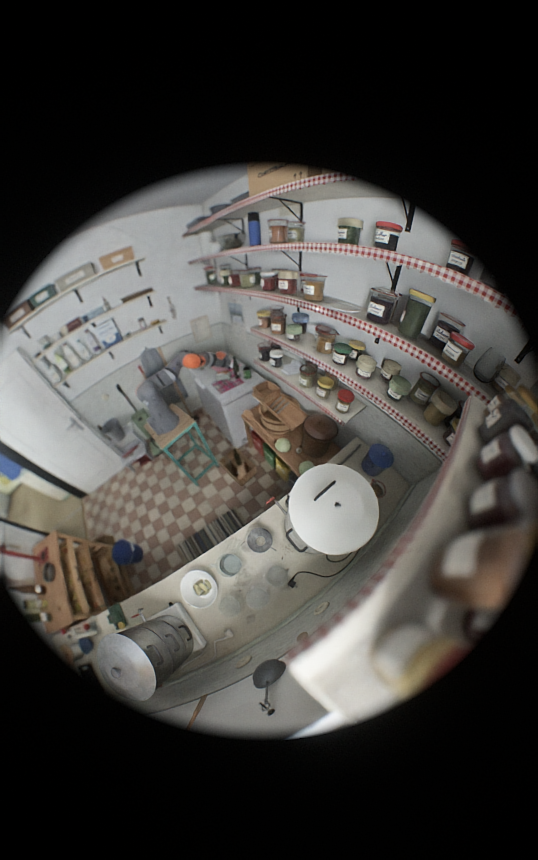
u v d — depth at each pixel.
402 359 0.701
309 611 0.648
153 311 1.381
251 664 0.438
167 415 1.371
